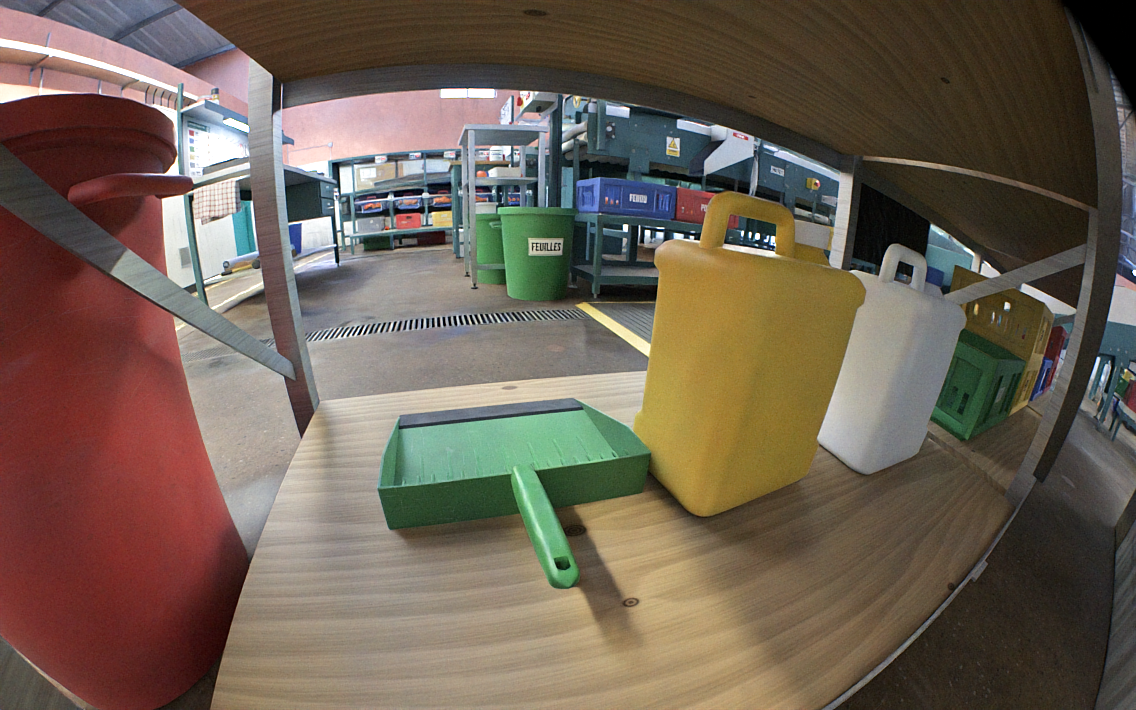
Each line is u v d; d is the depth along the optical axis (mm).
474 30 277
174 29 2611
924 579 238
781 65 259
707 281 270
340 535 322
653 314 1543
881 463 368
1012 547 356
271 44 219
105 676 181
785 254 293
